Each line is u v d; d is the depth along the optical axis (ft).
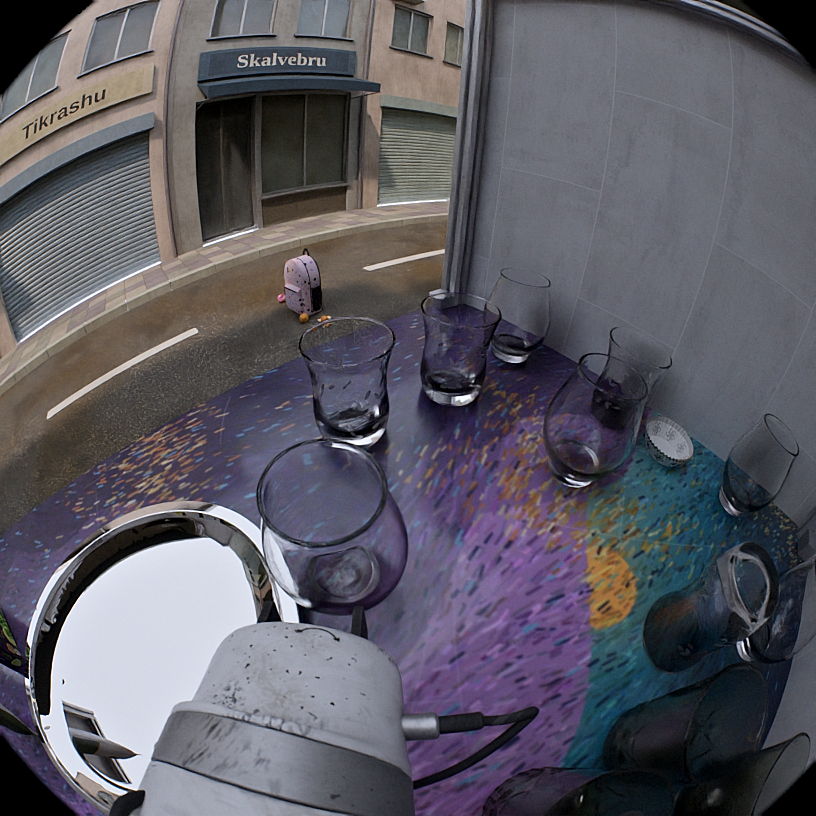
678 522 0.914
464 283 1.818
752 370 0.902
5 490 3.365
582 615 0.718
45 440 4.684
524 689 0.586
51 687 0.268
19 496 3.452
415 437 1.149
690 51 0.370
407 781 0.183
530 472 1.065
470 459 1.093
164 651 0.540
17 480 3.685
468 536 0.894
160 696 0.445
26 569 0.505
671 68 0.500
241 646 0.297
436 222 18.123
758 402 0.917
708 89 0.452
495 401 1.308
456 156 1.357
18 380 6.200
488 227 1.562
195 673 0.525
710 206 0.766
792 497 0.842
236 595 0.703
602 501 0.986
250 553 0.758
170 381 6.471
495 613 0.735
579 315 1.445
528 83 0.967
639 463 1.109
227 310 8.964
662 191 0.886
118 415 5.563
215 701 0.210
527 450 1.134
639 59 0.566
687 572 0.774
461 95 1.130
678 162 0.765
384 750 0.197
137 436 5.219
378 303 9.344
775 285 0.690
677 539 0.866
